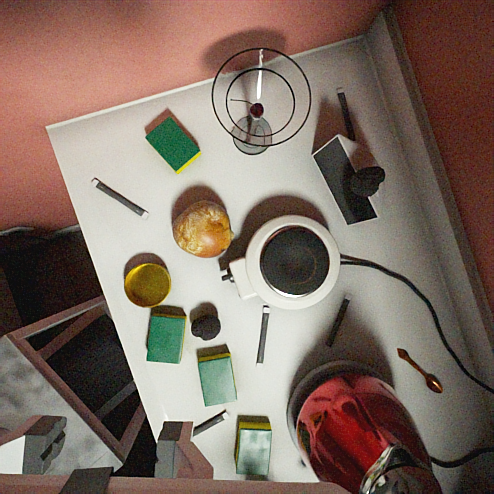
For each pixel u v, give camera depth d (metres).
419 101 0.491
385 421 0.404
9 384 0.602
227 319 0.528
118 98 0.492
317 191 0.540
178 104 0.523
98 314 1.153
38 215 0.980
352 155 0.458
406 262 0.551
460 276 0.511
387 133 0.549
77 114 0.499
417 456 0.371
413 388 0.552
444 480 0.556
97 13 0.327
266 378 0.533
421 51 0.459
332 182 0.520
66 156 0.509
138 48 0.397
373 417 0.410
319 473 0.427
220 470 0.527
